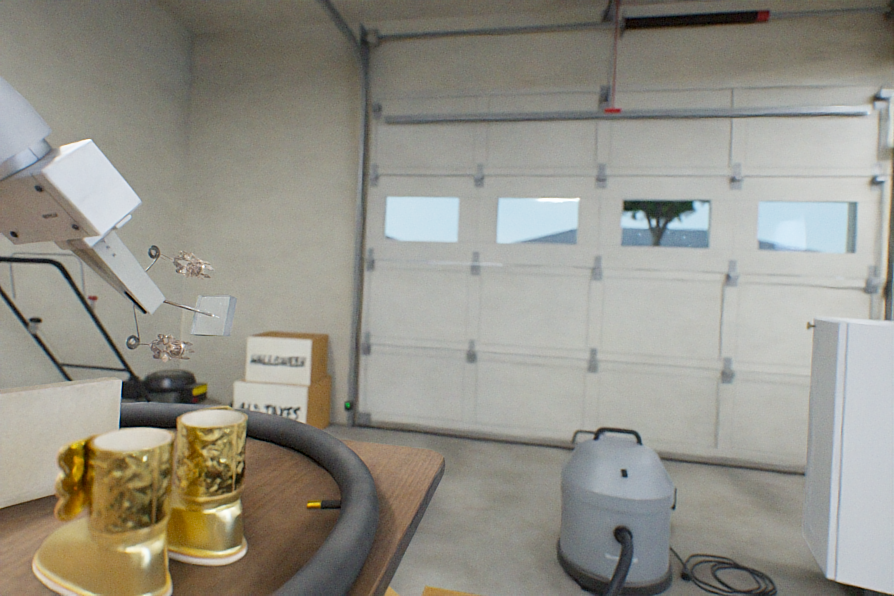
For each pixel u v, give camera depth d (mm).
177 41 3326
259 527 446
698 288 2800
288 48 3341
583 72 2961
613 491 1510
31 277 2444
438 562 1716
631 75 2908
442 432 3083
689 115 2775
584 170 2916
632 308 2870
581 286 2926
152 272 3210
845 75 2690
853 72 2683
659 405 2842
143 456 333
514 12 3037
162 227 3276
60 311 2602
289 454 626
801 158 2697
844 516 1512
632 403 2871
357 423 3189
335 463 535
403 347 3134
